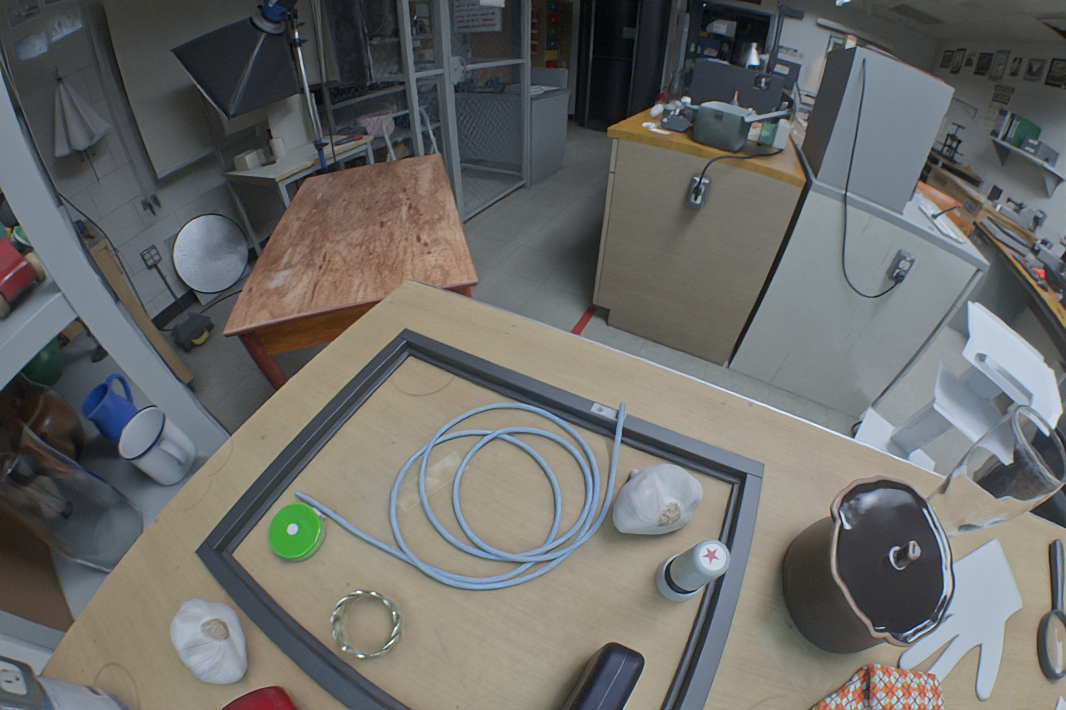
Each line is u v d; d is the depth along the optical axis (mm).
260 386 1491
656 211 1310
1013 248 1389
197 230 1776
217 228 1887
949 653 158
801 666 191
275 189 2200
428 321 450
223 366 1568
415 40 2577
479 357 387
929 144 700
